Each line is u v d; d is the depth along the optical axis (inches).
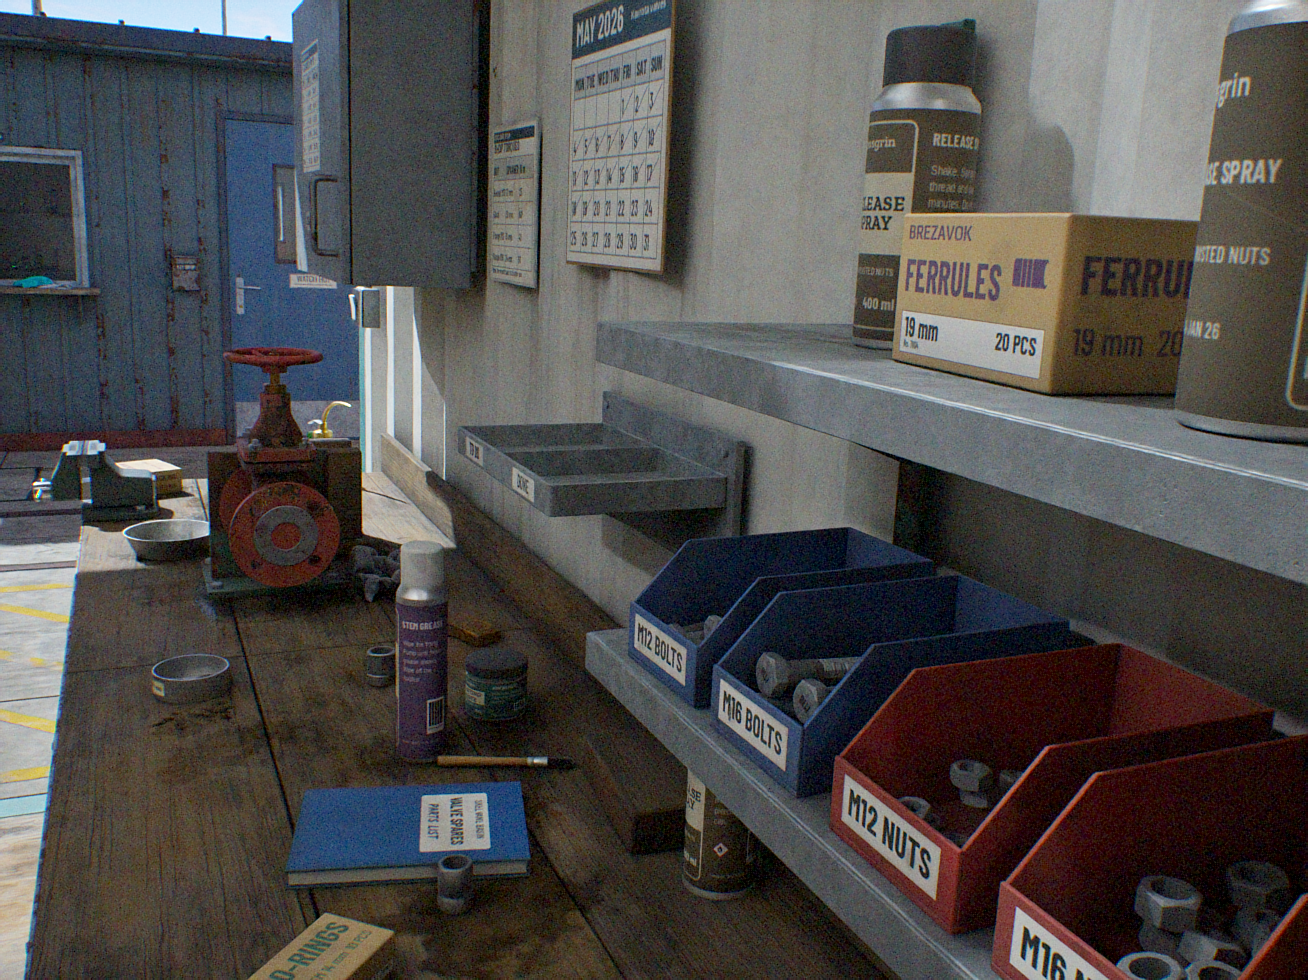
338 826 42.45
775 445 45.17
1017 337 21.46
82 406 286.00
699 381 27.89
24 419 281.44
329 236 79.27
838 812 24.04
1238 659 26.28
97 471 86.09
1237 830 21.61
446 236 77.65
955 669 24.77
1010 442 18.10
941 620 31.67
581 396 64.65
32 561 194.81
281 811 44.77
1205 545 14.88
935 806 25.28
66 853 41.16
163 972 34.96
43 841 42.04
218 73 282.80
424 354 95.10
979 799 24.02
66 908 37.93
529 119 66.81
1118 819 20.24
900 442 20.70
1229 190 16.55
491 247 74.83
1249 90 16.18
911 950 21.10
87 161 275.43
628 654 33.85
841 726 25.80
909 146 27.23
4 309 274.88
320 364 306.92
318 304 303.53
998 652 27.36
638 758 46.78
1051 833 19.65
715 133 49.42
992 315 22.16
